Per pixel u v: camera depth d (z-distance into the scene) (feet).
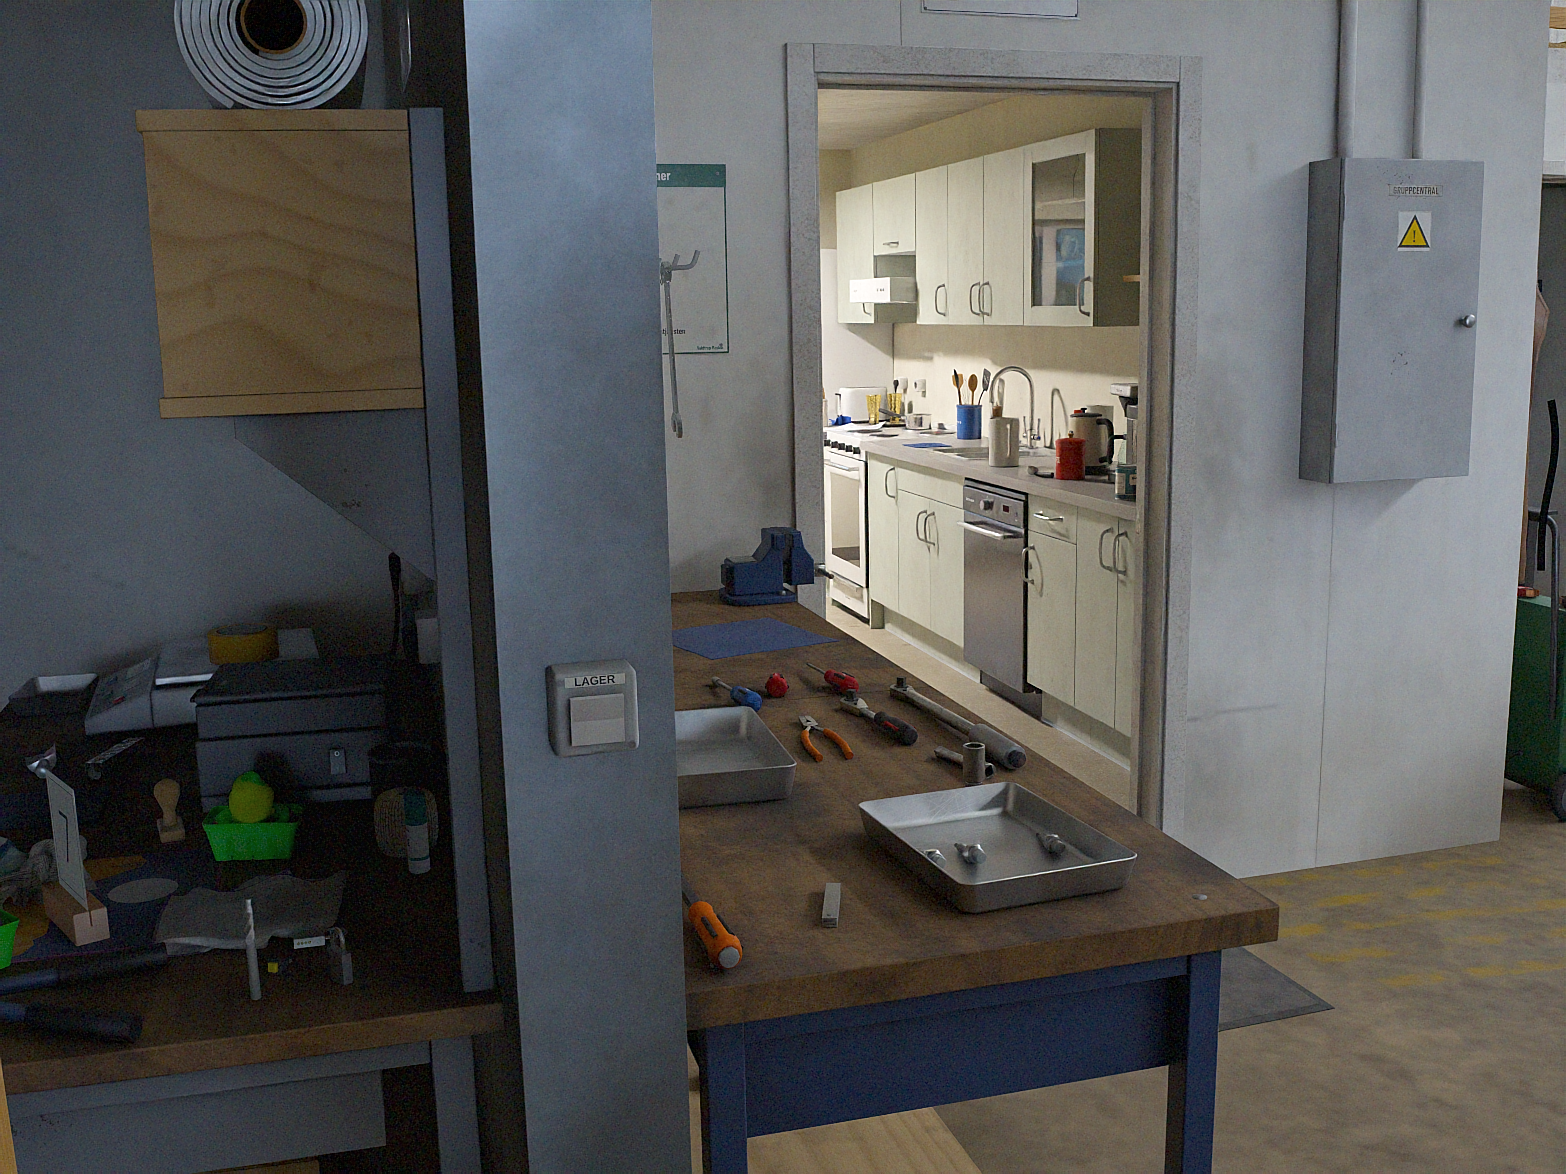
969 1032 5.354
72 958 5.087
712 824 6.335
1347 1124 9.376
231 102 4.351
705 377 11.387
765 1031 5.008
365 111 4.260
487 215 4.140
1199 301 12.392
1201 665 12.990
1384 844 13.859
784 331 11.491
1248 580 12.973
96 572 10.451
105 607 10.506
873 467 23.571
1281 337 12.657
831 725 7.794
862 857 5.918
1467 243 12.445
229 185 4.196
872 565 23.949
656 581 4.447
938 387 25.873
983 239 20.942
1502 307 13.211
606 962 4.610
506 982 5.101
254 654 8.026
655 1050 4.705
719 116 11.079
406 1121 8.421
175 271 4.197
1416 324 12.442
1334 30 12.307
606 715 4.302
